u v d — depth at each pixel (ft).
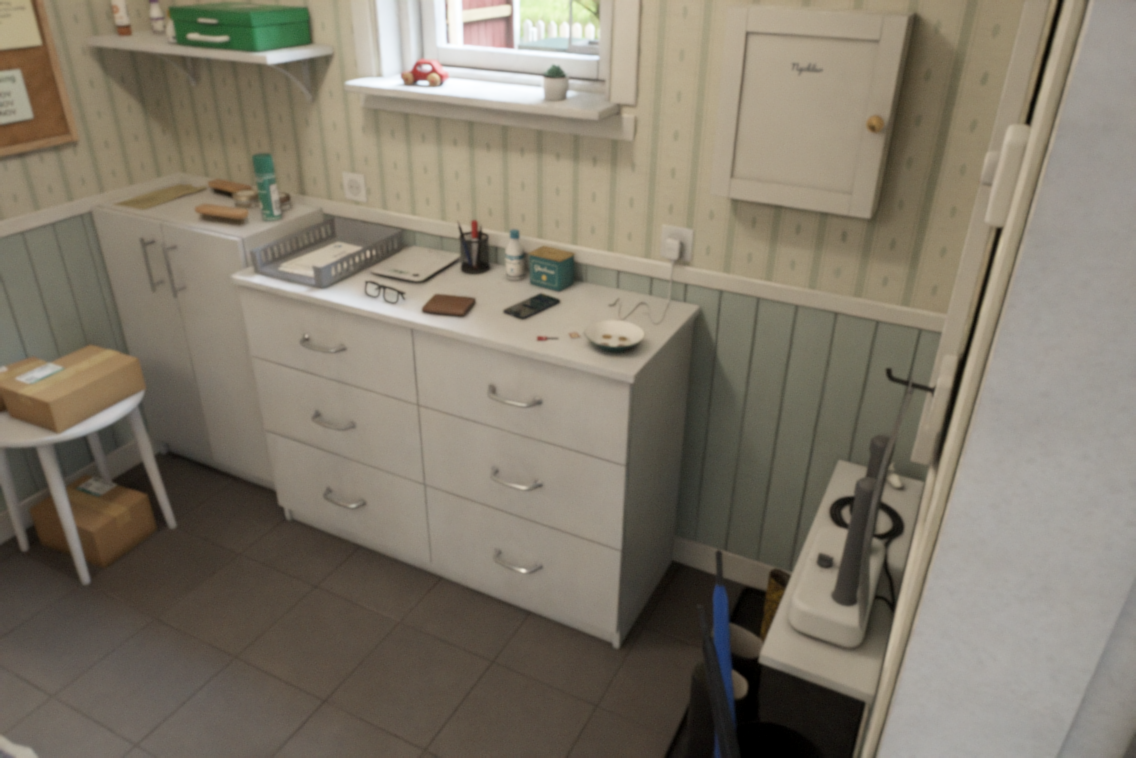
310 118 8.153
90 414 7.464
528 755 6.375
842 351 6.638
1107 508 2.205
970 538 2.419
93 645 7.282
